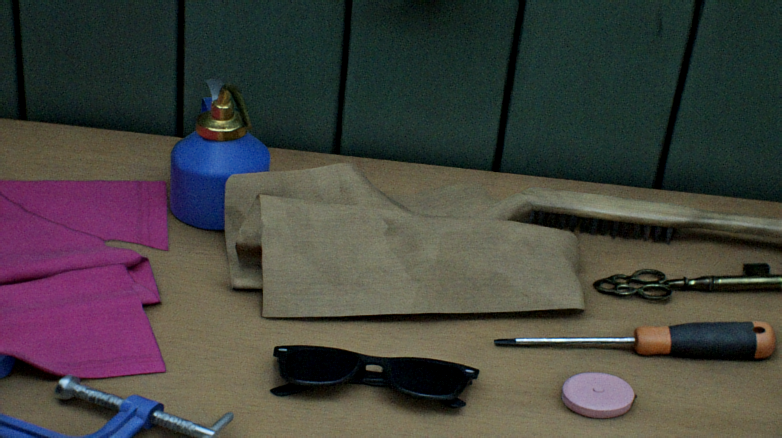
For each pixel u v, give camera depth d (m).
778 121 1.736
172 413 1.472
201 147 1.647
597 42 1.704
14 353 1.486
